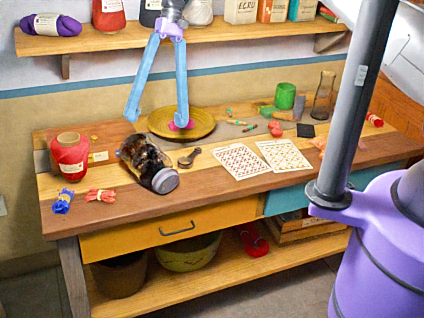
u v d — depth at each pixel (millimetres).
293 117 1688
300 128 1701
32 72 1500
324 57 1998
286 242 1907
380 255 720
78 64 1551
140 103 1740
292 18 1623
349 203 759
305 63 1972
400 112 2002
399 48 695
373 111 2209
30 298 1873
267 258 1830
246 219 1482
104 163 1427
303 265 2125
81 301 1396
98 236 1252
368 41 597
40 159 1441
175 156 1501
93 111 1676
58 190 1304
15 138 1608
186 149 1545
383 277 726
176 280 1703
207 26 1512
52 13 1309
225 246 1878
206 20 1464
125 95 1694
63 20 1280
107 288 1565
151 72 1684
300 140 1645
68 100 1611
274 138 1647
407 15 682
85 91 1618
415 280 679
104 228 1244
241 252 1852
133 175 1391
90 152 1382
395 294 717
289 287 2002
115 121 1521
